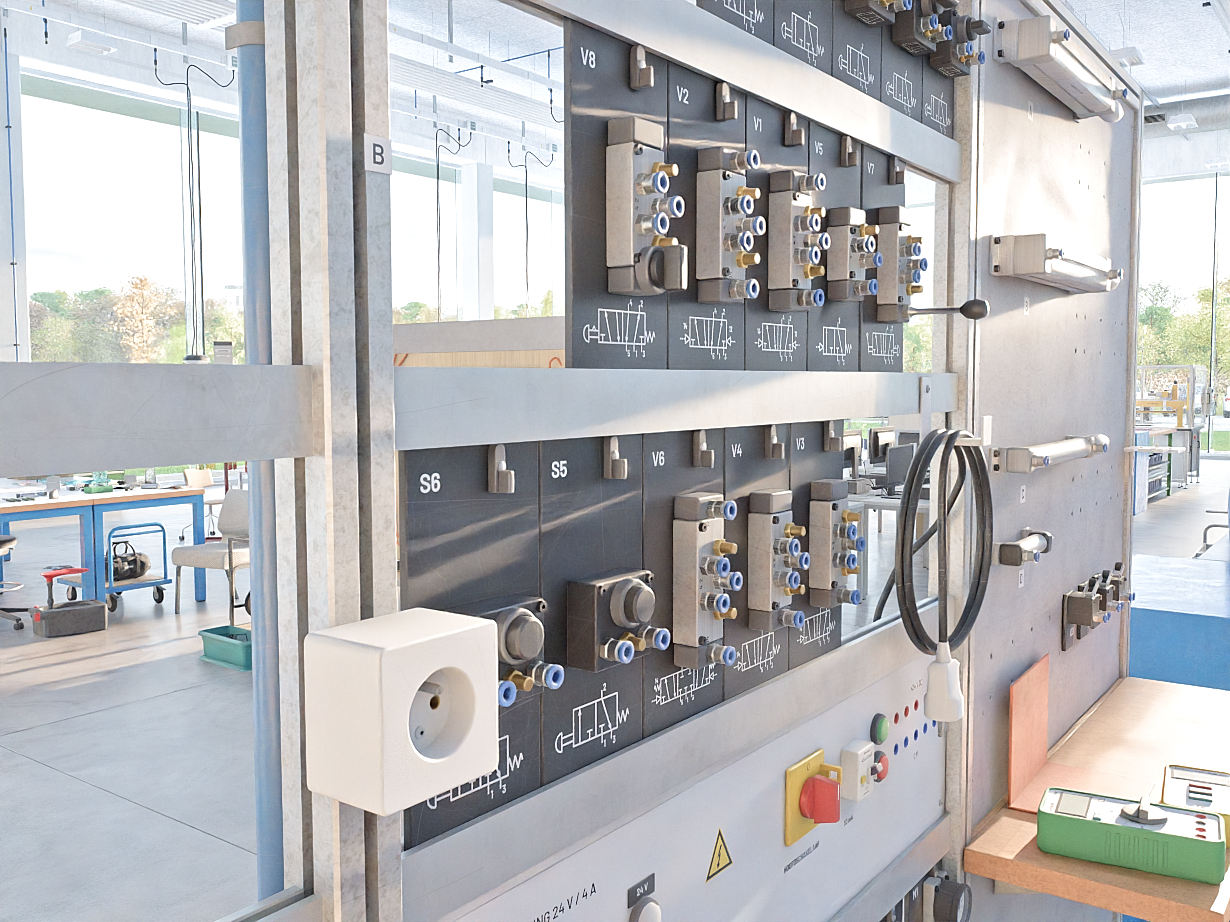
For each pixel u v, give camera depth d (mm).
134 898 3433
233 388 441
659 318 701
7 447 370
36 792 4325
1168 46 16355
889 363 1013
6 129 13917
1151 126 19245
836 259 891
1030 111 1318
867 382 956
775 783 855
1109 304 1698
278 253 482
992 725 1280
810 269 818
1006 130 1246
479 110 20083
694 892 761
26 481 8330
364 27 476
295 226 479
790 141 826
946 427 1164
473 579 568
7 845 3830
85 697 5630
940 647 1030
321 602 476
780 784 862
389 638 452
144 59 15464
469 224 21106
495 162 21305
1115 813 1167
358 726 443
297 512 485
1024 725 1329
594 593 619
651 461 698
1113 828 1132
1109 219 1678
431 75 14954
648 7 667
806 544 884
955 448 1101
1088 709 1694
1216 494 15404
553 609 623
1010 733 1282
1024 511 1358
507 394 575
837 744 948
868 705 1001
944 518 1017
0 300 13929
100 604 7220
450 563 554
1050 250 1201
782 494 804
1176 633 2985
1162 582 3415
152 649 6639
